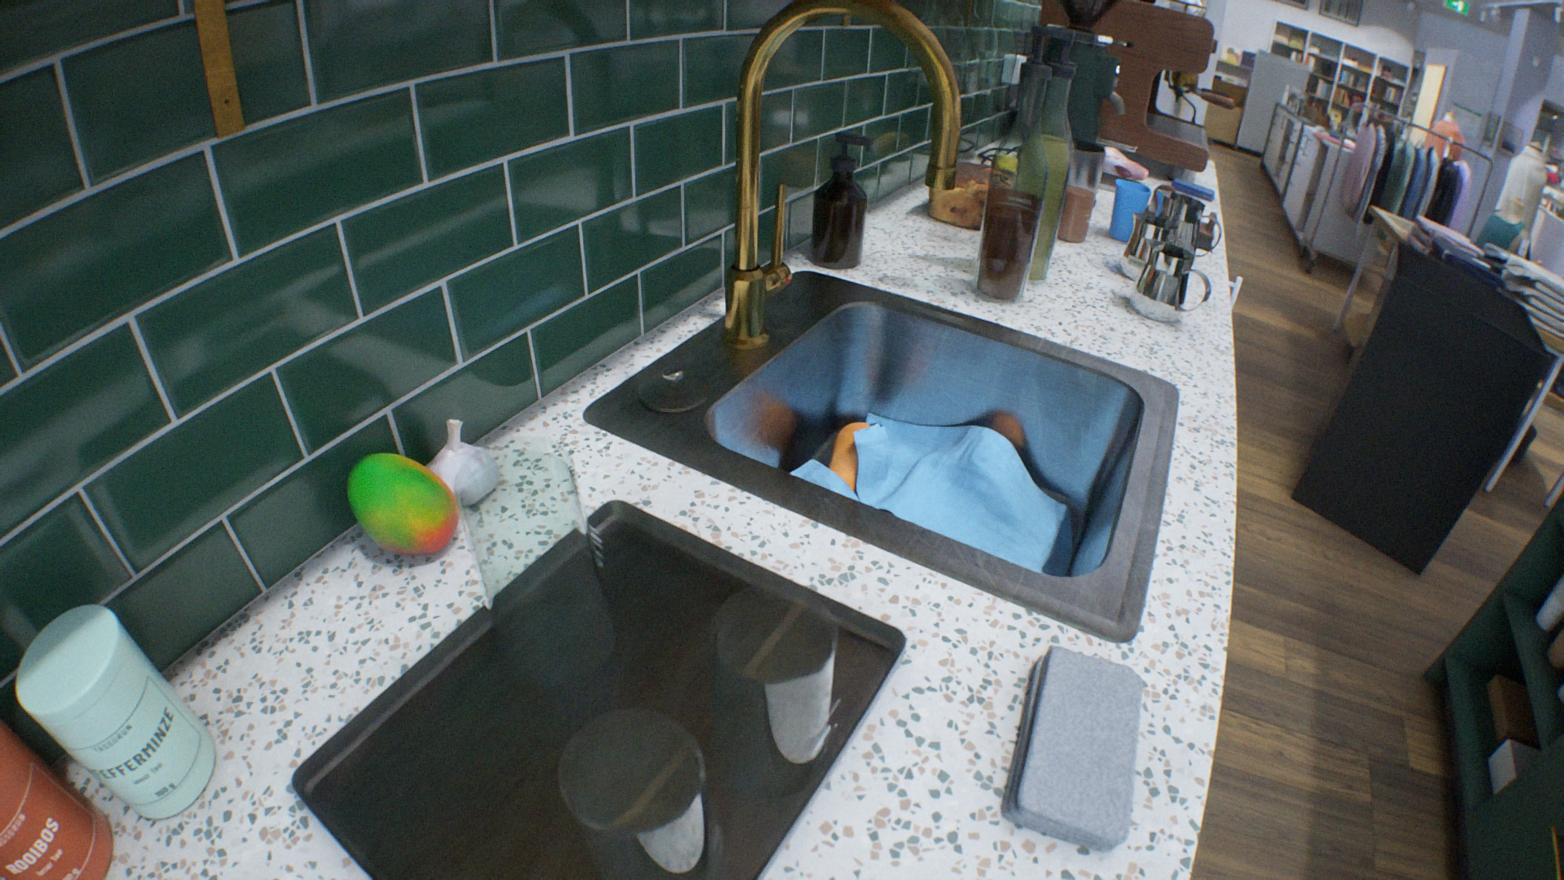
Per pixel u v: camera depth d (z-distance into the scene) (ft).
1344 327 10.842
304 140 1.155
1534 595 3.618
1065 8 4.166
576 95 1.755
